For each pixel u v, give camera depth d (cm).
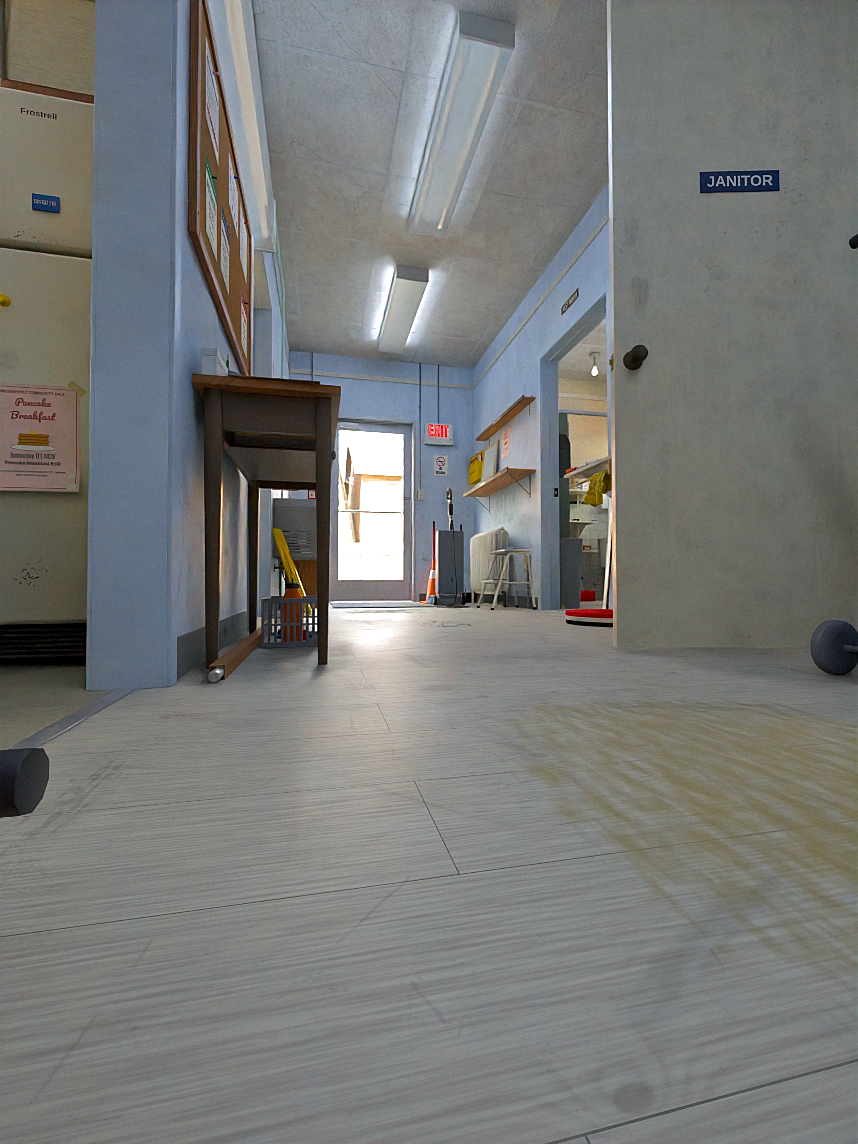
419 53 230.9
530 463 416.1
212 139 141.2
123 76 104.7
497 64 229.0
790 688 102.2
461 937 30.7
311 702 90.8
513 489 452.3
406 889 35.5
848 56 160.8
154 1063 22.6
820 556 157.4
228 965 28.4
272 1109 20.7
